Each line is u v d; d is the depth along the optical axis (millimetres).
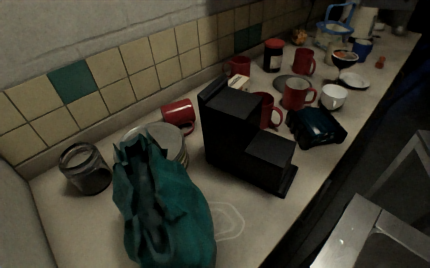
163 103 815
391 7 313
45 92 518
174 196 307
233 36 921
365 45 961
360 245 430
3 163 500
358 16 1131
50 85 520
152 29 656
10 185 464
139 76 696
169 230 238
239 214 497
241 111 439
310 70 980
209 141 539
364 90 851
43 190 557
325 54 1104
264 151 484
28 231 410
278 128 704
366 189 1499
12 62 446
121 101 692
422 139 619
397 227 451
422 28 4063
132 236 271
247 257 428
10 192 443
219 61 940
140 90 725
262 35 1064
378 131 1925
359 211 486
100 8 525
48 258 414
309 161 601
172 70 780
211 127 497
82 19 508
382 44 1202
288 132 689
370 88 861
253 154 480
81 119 622
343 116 736
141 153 352
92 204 525
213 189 549
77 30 512
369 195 892
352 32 1078
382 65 969
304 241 1267
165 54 727
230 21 864
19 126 512
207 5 756
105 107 661
